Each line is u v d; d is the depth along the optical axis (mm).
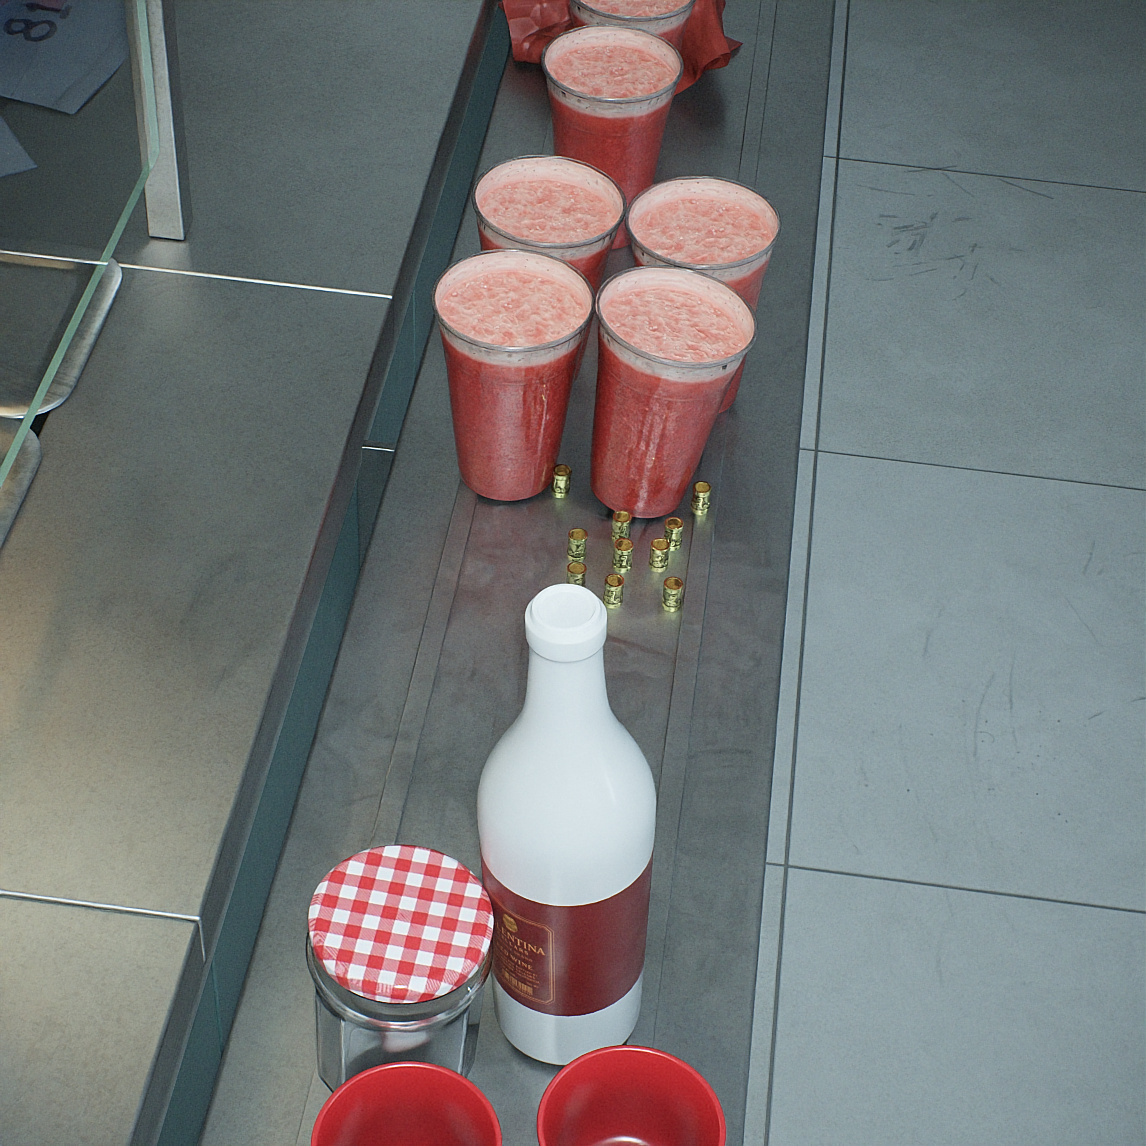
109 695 1172
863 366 2851
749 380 1477
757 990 2142
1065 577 2583
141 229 1474
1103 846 2293
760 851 1188
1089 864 2275
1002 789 2343
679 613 1315
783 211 1621
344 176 1530
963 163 3202
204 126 1566
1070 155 3231
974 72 3385
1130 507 2677
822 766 2354
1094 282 3007
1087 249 3062
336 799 1200
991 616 2530
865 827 2296
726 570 1344
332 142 1559
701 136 1688
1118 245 3073
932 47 3432
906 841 2285
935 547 2609
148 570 1242
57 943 1056
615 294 1323
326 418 1344
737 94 1733
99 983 1041
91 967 1047
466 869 1027
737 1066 1090
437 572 1327
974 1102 2063
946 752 2377
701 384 1282
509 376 1287
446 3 1705
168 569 1243
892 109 3298
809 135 1696
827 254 3023
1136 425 2791
